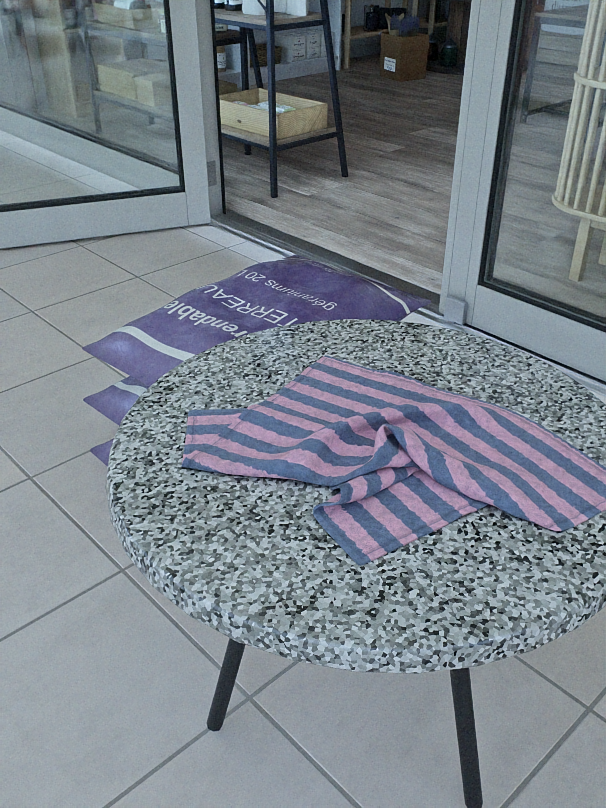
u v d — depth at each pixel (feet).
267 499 2.431
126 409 4.468
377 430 2.715
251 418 2.762
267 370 3.095
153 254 7.988
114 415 4.470
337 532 2.294
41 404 5.620
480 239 6.165
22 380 5.900
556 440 2.684
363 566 2.187
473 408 2.760
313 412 2.830
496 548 2.248
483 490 2.388
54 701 3.542
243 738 3.386
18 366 6.076
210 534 2.297
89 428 5.366
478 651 1.972
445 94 14.509
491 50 5.482
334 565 2.190
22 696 3.564
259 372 3.082
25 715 3.481
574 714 3.486
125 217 8.286
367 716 3.477
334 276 4.778
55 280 7.444
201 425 2.760
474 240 6.212
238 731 3.414
